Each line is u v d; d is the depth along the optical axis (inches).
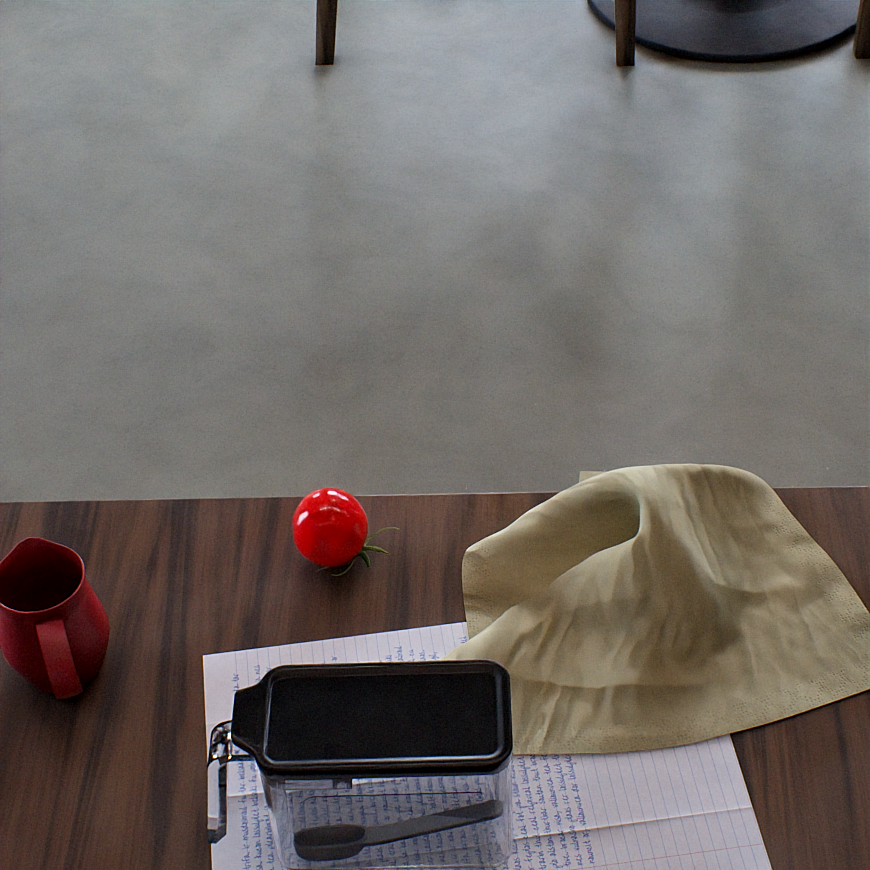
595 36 101.52
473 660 35.88
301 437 78.03
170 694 40.74
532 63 99.71
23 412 80.09
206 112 97.55
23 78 101.03
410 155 93.61
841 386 78.85
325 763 34.18
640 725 39.31
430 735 34.67
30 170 94.21
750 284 84.41
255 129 96.10
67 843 37.90
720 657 40.72
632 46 98.23
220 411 79.53
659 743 39.02
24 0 107.59
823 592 41.99
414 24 103.42
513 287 85.07
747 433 76.92
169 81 100.08
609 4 102.81
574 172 91.79
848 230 87.14
